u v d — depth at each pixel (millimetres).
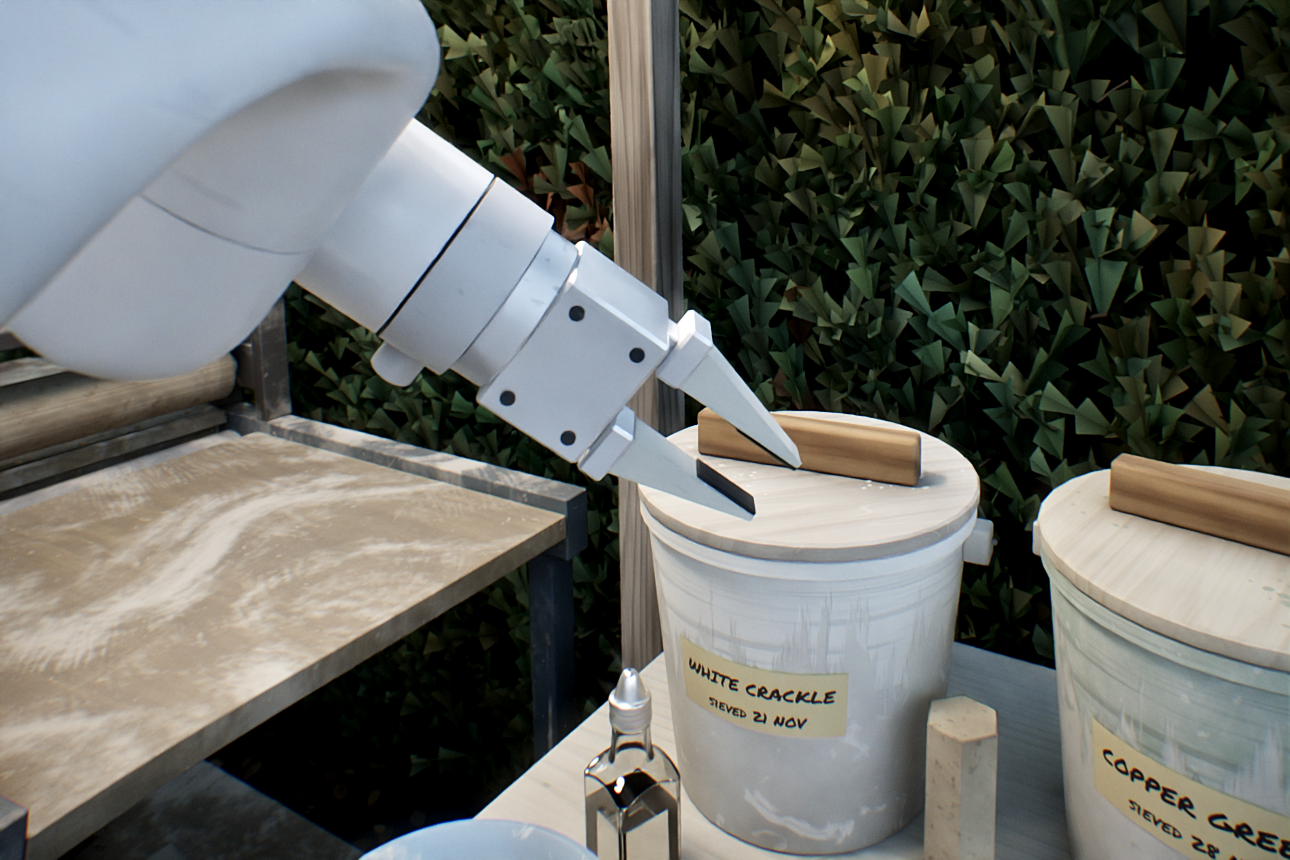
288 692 817
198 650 856
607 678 1597
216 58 181
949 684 883
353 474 1259
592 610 1482
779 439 400
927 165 1119
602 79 1345
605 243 1363
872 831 687
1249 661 508
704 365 385
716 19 1425
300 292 1724
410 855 591
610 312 359
